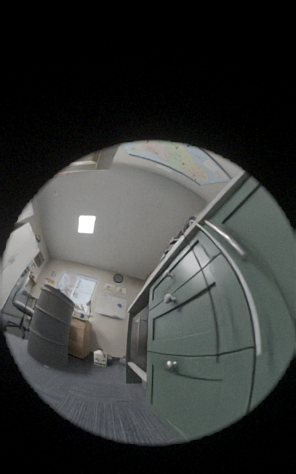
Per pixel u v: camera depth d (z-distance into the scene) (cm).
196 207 98.4
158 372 26.7
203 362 13.6
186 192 73.5
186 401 9.5
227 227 13.3
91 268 234.4
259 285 7.2
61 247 146.6
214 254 18.6
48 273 142.6
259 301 7.0
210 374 10.2
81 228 118.3
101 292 220.5
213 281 18.3
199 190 50.1
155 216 129.5
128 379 62.1
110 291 233.8
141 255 217.3
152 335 39.3
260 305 6.6
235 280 12.6
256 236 6.4
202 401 6.6
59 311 58.3
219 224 15.8
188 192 72.5
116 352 168.8
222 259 16.1
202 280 21.7
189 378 14.6
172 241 62.0
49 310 45.9
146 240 180.2
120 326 204.7
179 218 128.7
